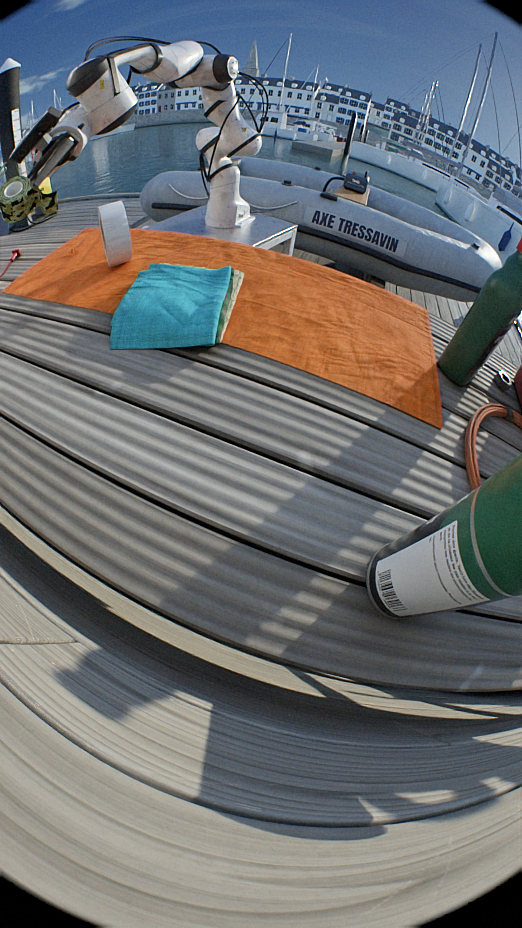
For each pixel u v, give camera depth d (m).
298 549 0.233
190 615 0.199
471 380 0.375
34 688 0.074
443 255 1.282
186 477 0.254
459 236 1.586
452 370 0.349
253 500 0.250
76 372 0.299
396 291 2.191
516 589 0.093
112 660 0.173
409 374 0.352
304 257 2.238
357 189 1.544
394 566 0.186
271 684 0.356
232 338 0.345
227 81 0.411
